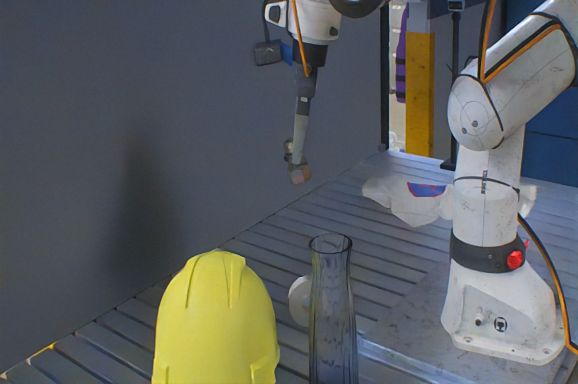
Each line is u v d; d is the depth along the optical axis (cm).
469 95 98.2
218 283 101.6
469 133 99.3
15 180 111.8
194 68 142.2
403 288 134.4
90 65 121.1
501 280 110.0
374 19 197.8
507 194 108.2
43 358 118.1
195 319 98.7
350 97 192.7
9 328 114.3
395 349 113.5
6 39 107.1
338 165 192.3
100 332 125.1
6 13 106.4
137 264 136.5
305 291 121.9
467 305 112.7
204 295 100.2
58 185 119.0
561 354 109.0
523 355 107.9
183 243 146.5
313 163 182.2
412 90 256.7
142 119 132.7
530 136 300.8
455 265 115.1
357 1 91.4
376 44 200.5
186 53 139.8
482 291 110.7
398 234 156.5
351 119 194.7
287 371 113.5
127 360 116.8
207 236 152.3
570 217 159.5
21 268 114.9
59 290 121.9
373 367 111.8
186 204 145.7
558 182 297.2
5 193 110.6
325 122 184.2
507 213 109.1
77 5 117.1
